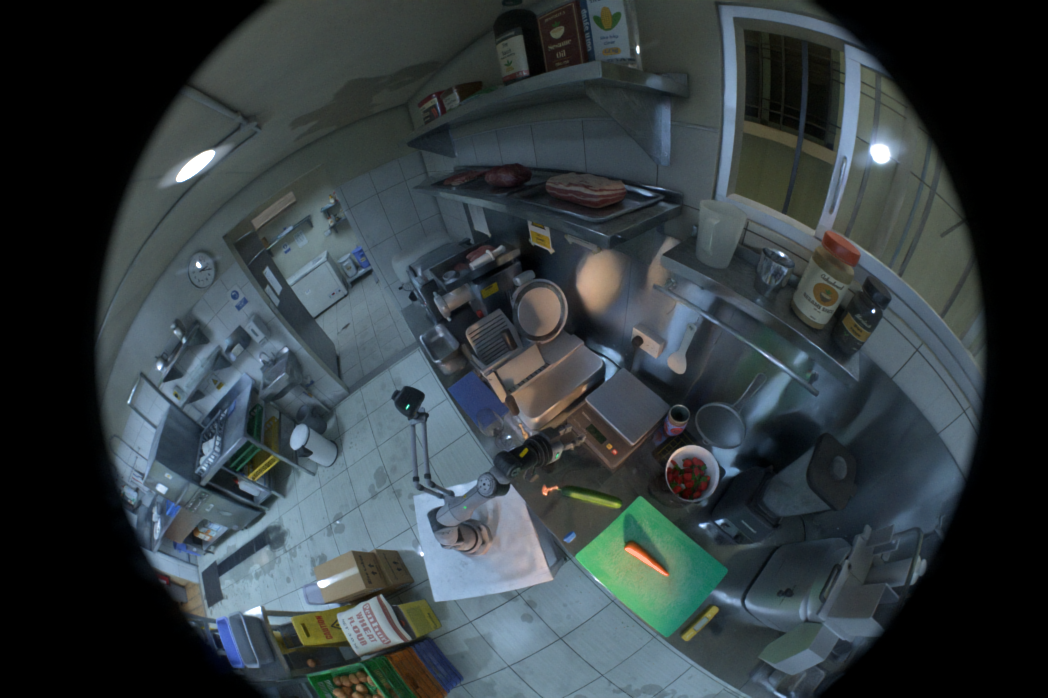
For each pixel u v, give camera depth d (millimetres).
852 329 234
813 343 293
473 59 603
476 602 1101
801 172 695
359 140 1208
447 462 1793
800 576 280
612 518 733
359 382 2445
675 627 422
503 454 465
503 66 371
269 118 334
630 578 576
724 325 556
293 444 1496
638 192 563
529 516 842
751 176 966
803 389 455
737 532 534
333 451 1841
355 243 3987
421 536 804
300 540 1279
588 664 750
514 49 319
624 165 575
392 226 1809
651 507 721
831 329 300
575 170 713
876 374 248
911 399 159
